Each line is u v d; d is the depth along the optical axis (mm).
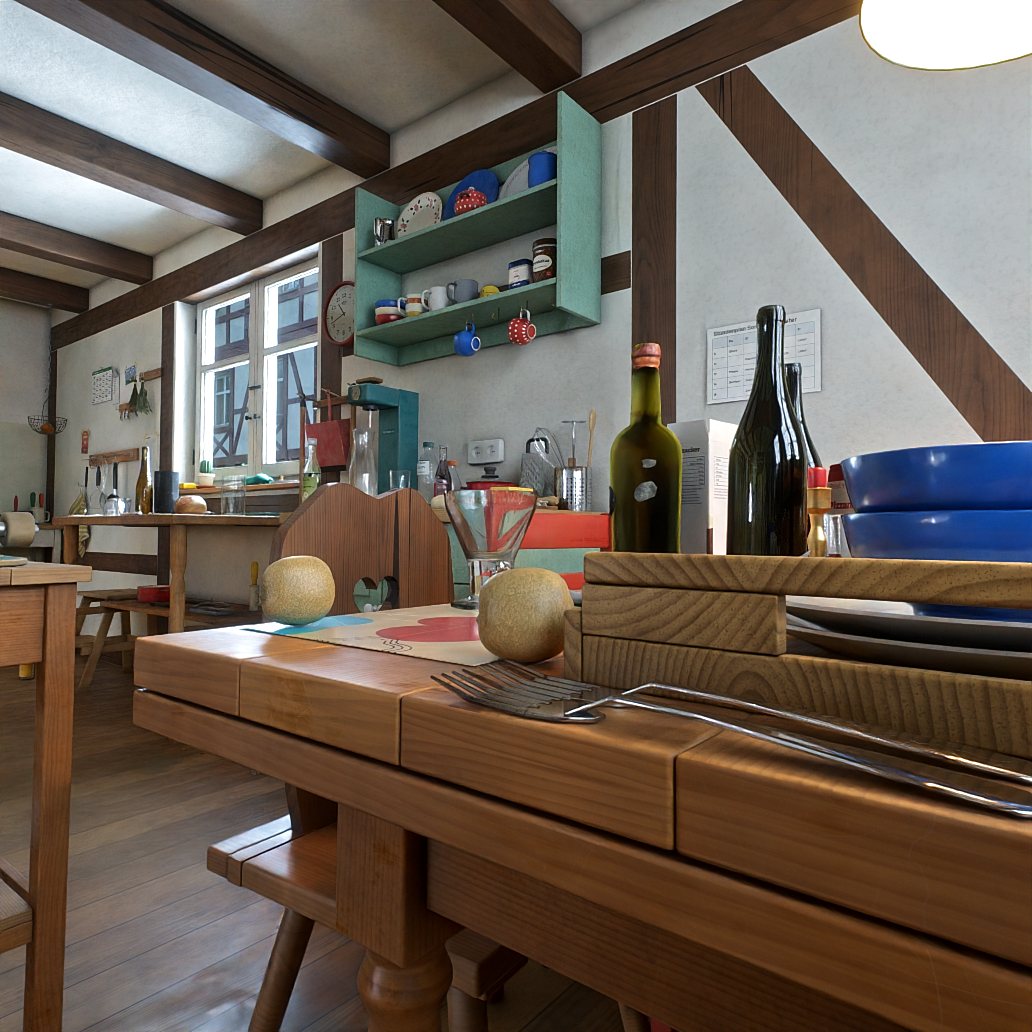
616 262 2180
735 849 200
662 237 2084
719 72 1988
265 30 2284
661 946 323
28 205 3528
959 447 280
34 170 3187
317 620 487
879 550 310
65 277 4518
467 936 635
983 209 1591
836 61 1796
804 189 1834
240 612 3104
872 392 1720
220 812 2061
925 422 1649
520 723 250
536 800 244
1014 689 213
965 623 241
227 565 3557
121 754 2594
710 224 1993
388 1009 423
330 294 3022
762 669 259
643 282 2119
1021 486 273
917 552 294
